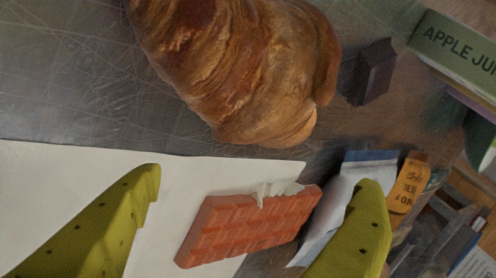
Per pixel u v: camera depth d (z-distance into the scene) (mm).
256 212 289
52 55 146
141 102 186
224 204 263
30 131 157
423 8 302
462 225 1563
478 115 528
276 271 423
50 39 142
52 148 168
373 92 292
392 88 345
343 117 317
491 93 269
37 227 186
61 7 137
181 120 209
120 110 181
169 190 228
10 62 136
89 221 96
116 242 98
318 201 358
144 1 136
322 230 360
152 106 192
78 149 177
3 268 185
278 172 298
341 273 81
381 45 284
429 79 390
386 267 670
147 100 188
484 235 1796
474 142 530
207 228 266
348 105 311
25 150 160
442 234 1486
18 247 185
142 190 114
